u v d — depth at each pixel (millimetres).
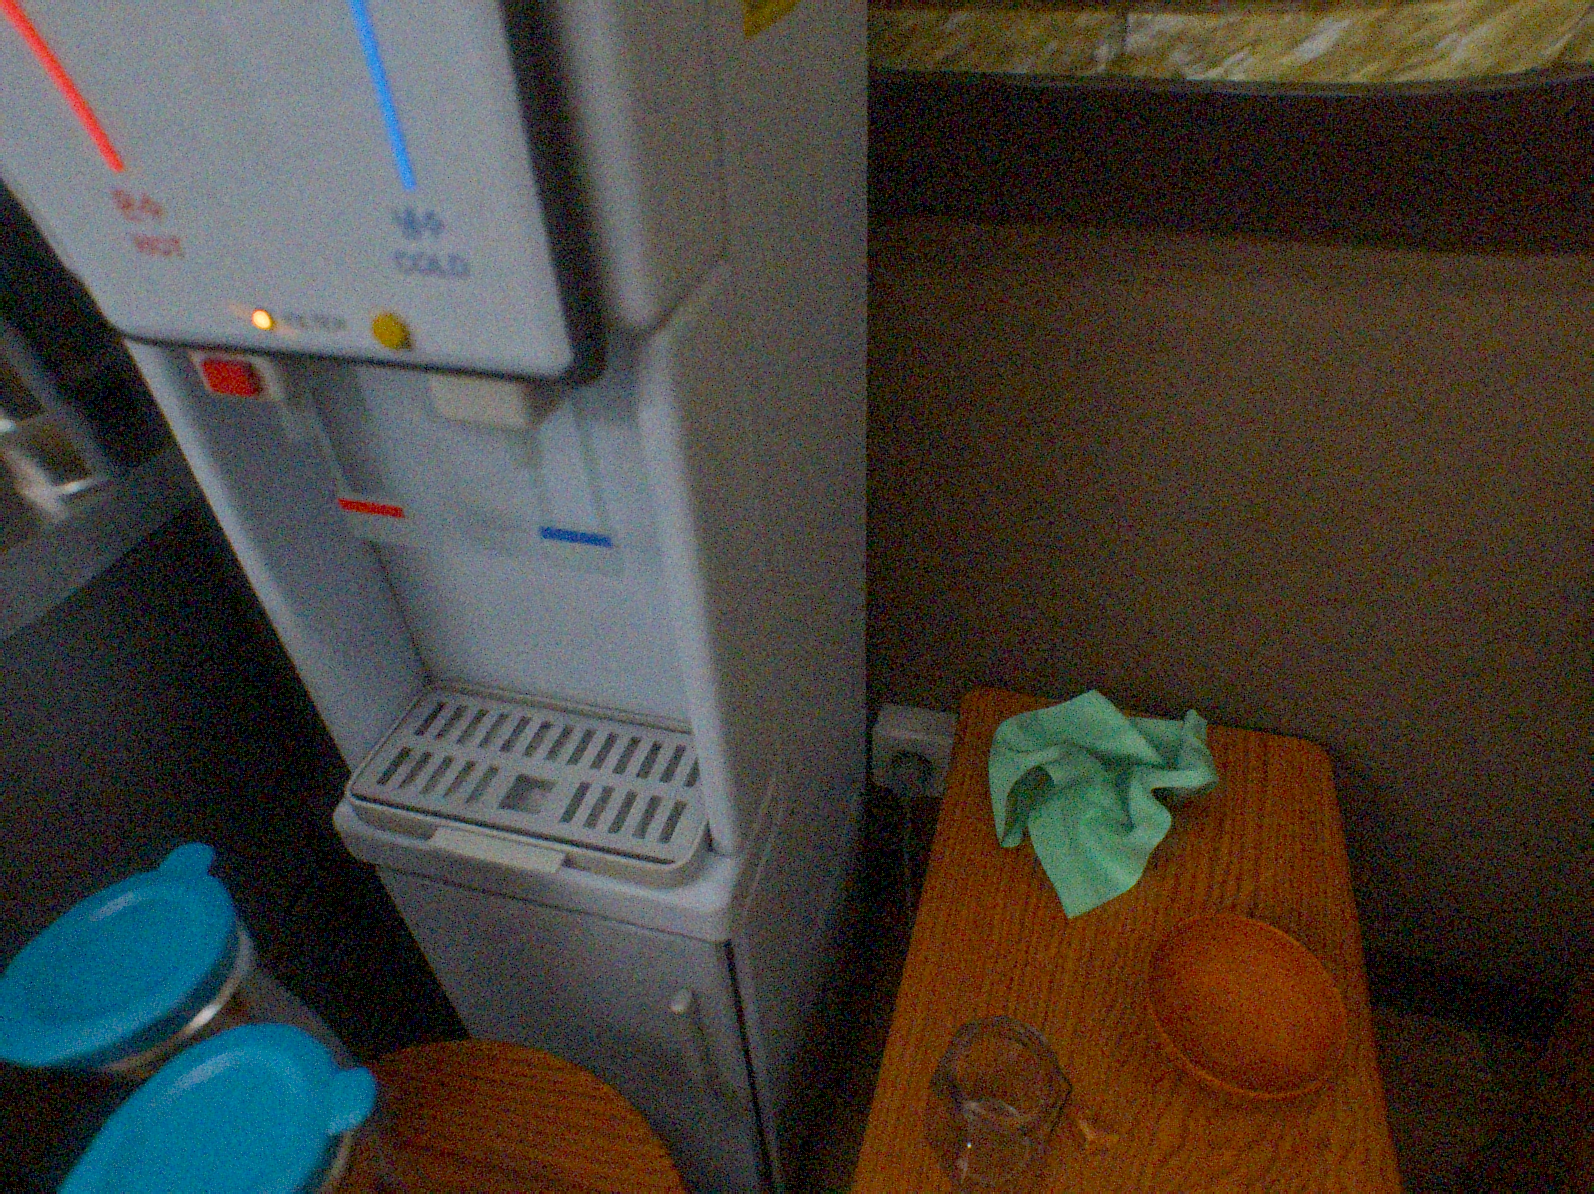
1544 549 695
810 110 472
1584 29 526
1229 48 553
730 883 546
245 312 348
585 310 321
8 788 487
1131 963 673
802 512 571
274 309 344
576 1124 585
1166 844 746
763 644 529
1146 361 683
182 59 292
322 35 275
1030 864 736
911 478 796
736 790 521
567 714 614
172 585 558
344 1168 373
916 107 598
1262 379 670
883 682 960
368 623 576
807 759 694
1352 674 808
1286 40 544
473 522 539
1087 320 676
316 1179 359
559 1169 566
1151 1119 594
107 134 316
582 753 613
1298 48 545
